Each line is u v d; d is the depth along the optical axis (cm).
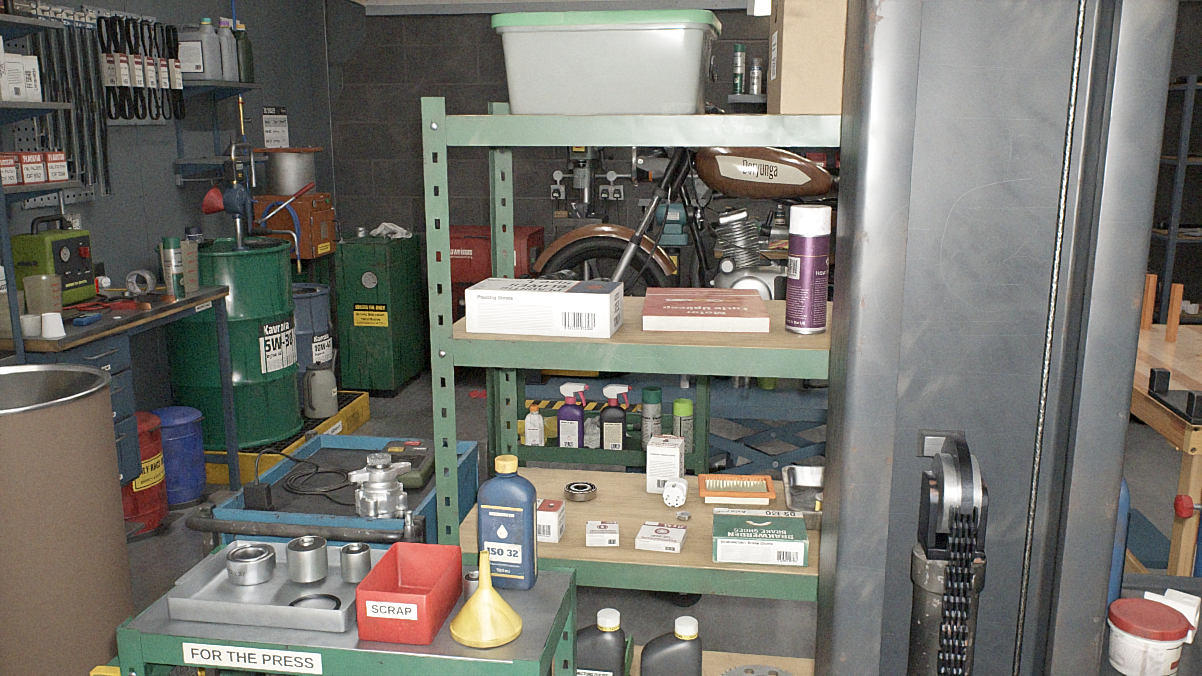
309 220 521.1
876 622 114.7
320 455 211.7
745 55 575.9
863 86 103.0
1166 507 410.9
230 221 526.2
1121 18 97.5
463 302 604.8
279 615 137.1
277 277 440.5
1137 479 443.0
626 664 189.6
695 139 142.5
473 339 154.0
